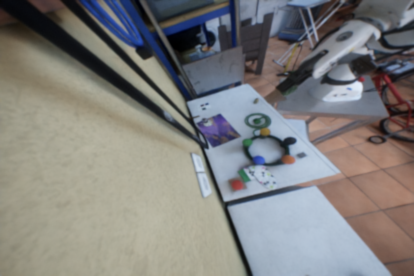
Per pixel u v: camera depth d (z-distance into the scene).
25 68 0.099
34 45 0.114
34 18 0.069
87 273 0.078
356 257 0.322
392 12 0.178
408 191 0.910
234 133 0.604
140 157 0.175
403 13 0.170
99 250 0.088
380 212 0.881
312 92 0.667
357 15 0.211
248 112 0.661
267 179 0.455
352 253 0.327
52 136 0.094
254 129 0.593
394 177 0.971
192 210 0.240
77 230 0.083
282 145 0.497
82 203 0.092
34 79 0.101
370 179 0.996
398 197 0.904
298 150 0.494
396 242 0.792
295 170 0.455
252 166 0.483
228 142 0.584
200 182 0.343
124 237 0.107
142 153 0.183
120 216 0.113
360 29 0.197
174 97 0.602
